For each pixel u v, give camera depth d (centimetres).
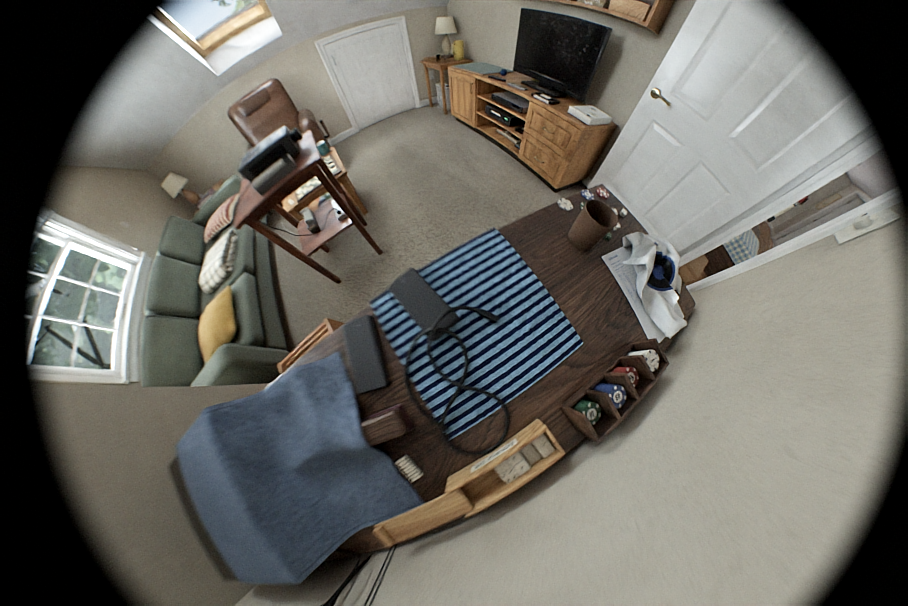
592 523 14.9
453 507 23.3
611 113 79.1
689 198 69.1
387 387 31.2
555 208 39.1
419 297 32.5
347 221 89.7
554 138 97.8
